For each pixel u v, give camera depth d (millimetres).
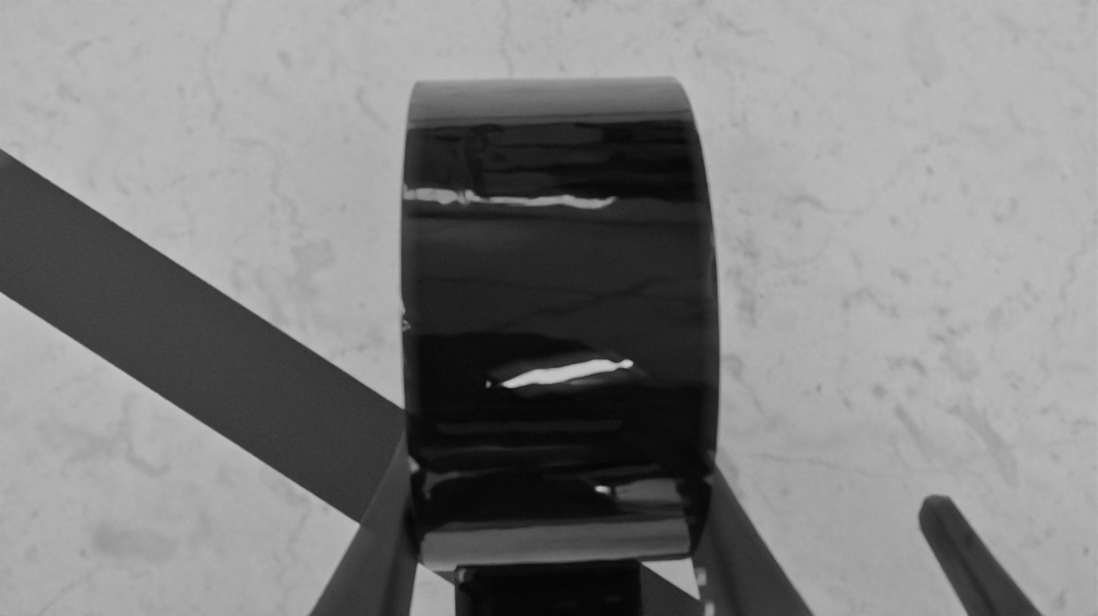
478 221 137
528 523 147
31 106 231
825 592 232
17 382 227
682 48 238
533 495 143
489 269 135
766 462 233
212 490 227
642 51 238
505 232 136
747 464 233
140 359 228
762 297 235
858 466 234
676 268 136
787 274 236
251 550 227
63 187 230
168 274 230
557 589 229
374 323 231
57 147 230
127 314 229
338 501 228
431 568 163
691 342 135
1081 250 239
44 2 232
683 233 137
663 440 139
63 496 226
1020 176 240
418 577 228
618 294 135
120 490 227
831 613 232
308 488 228
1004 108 240
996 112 240
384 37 235
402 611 145
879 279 237
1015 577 234
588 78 167
